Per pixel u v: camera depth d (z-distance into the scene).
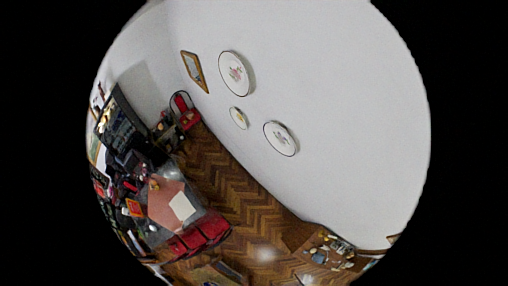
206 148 2.252
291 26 0.180
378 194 0.216
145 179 0.860
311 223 1.109
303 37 0.185
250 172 1.831
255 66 0.361
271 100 0.421
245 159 1.449
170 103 1.775
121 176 1.027
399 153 0.120
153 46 0.817
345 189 0.370
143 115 1.380
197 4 0.243
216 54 0.471
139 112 1.273
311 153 0.430
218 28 0.327
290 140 0.456
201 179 1.945
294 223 1.575
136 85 0.969
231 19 0.258
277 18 0.182
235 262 1.149
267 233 1.501
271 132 0.538
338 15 0.087
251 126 0.698
